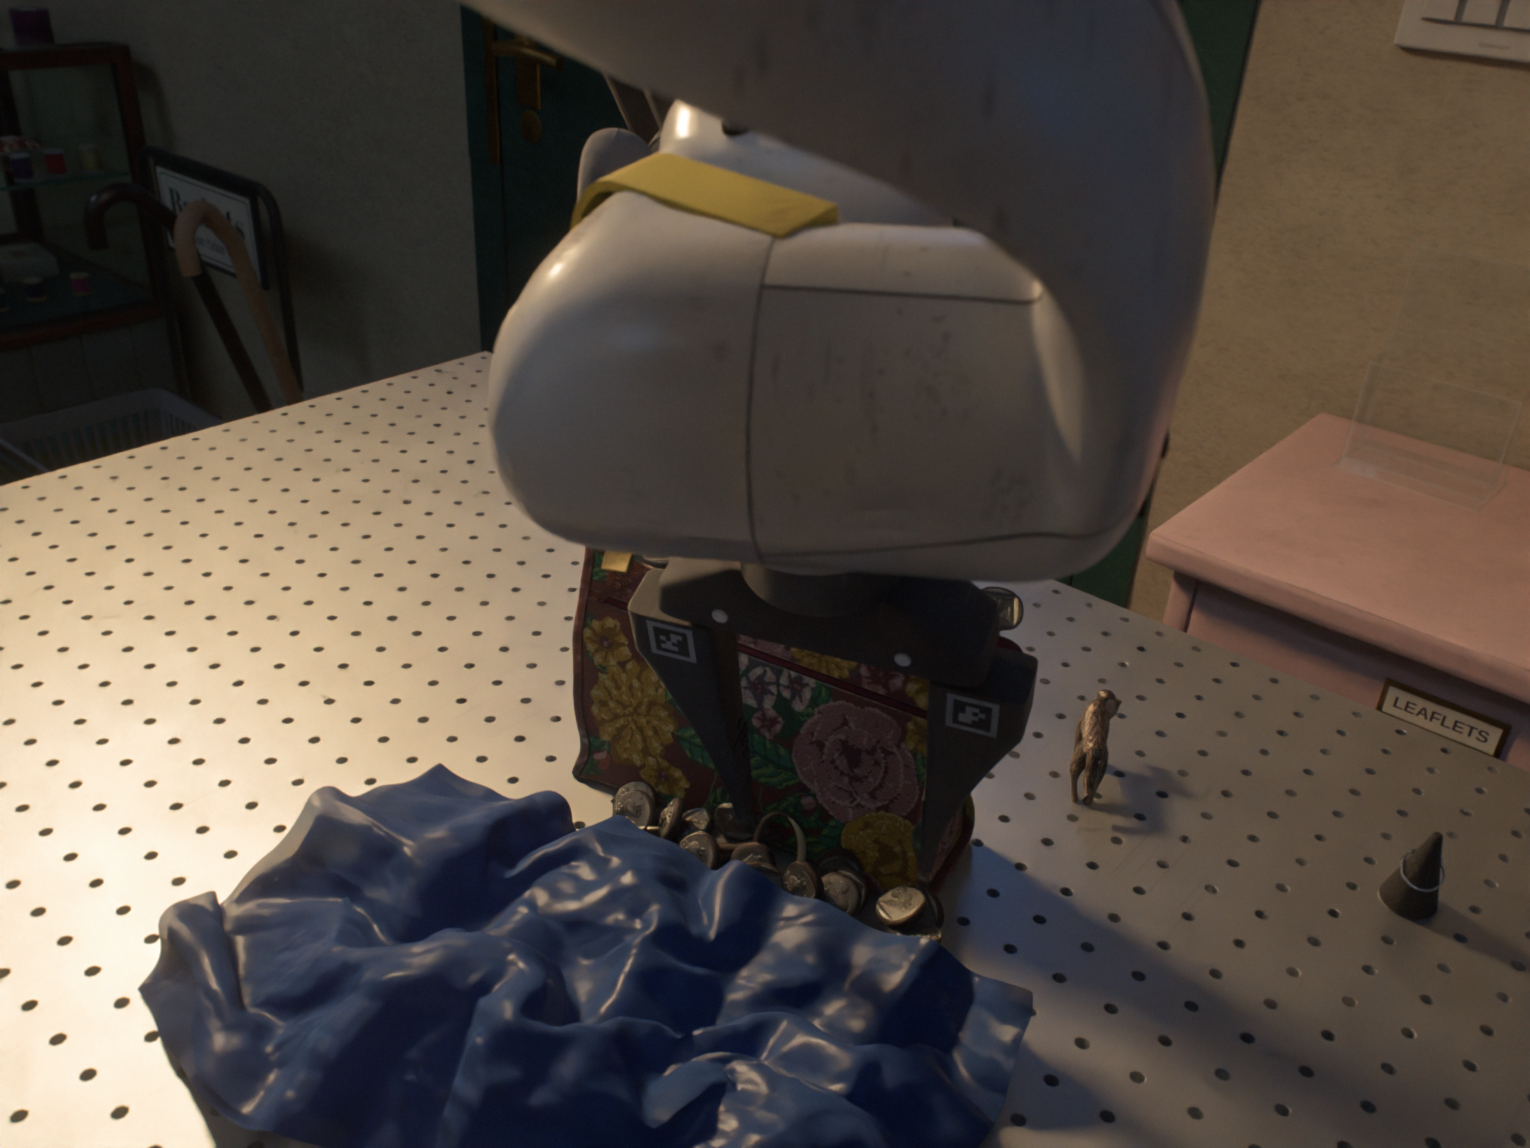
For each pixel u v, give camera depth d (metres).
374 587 0.829
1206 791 0.691
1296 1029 0.551
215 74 2.165
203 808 0.636
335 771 0.667
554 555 0.878
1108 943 0.590
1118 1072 0.527
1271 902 0.619
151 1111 0.487
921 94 0.160
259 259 2.014
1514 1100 0.525
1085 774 0.661
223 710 0.707
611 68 0.157
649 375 0.256
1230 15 1.095
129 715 0.698
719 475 0.260
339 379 2.243
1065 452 0.237
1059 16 0.167
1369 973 0.588
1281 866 0.642
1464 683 0.832
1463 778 0.714
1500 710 0.823
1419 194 1.052
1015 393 0.245
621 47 0.152
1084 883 0.623
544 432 0.263
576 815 0.647
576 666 0.650
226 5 2.074
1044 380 0.241
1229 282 1.178
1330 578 0.874
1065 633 0.825
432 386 1.131
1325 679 0.892
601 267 0.264
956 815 0.634
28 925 0.564
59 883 0.587
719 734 0.514
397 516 0.916
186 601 0.803
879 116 0.160
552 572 0.858
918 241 0.263
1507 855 0.659
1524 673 0.788
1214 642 0.938
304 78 2.004
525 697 0.733
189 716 0.700
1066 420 0.231
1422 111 1.031
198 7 2.129
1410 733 0.749
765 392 0.253
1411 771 0.717
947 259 0.257
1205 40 1.115
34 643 0.753
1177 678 0.786
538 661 0.765
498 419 0.268
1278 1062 0.536
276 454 0.994
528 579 0.848
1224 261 1.174
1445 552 0.918
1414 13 1.002
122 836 0.616
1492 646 0.807
